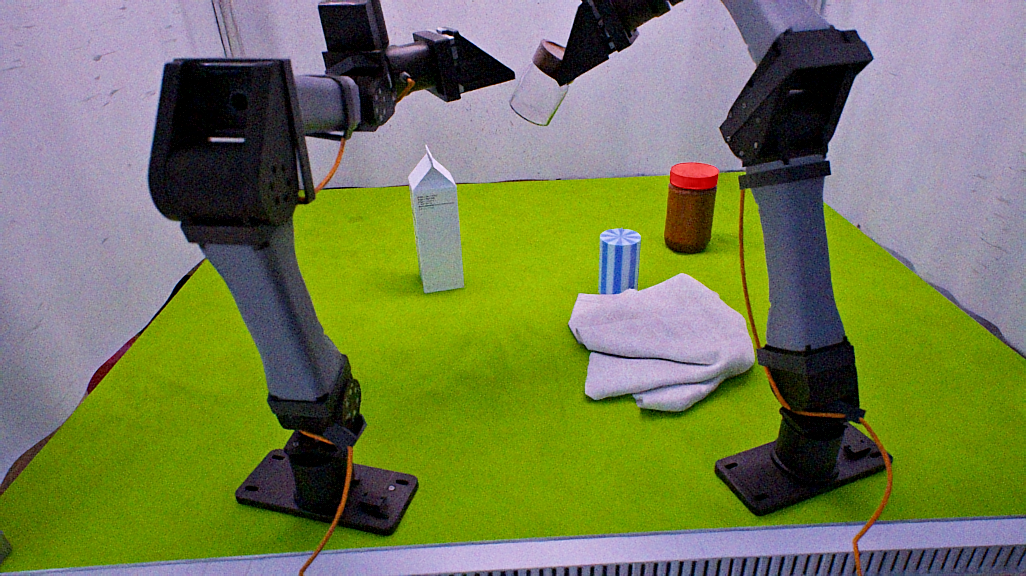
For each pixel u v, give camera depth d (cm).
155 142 47.5
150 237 105.6
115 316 96.1
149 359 94.3
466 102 147.3
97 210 92.0
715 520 66.1
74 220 88.2
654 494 69.2
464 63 80.4
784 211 63.9
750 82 62.7
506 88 147.1
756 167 65.5
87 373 89.9
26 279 77.9
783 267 65.1
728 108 151.9
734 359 83.8
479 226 133.3
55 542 66.3
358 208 144.0
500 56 143.5
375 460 74.9
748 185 66.6
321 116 59.3
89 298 90.9
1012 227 91.4
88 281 90.7
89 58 92.0
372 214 140.7
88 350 90.8
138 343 98.1
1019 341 90.5
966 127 97.8
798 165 62.8
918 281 108.1
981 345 91.7
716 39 143.7
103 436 80.0
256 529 66.7
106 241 93.9
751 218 132.9
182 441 78.8
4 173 77.0
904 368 87.4
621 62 145.5
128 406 85.0
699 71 146.3
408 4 138.2
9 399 75.6
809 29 59.5
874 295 104.5
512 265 117.4
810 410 69.0
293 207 51.3
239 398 85.7
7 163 77.7
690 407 81.5
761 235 125.6
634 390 82.7
